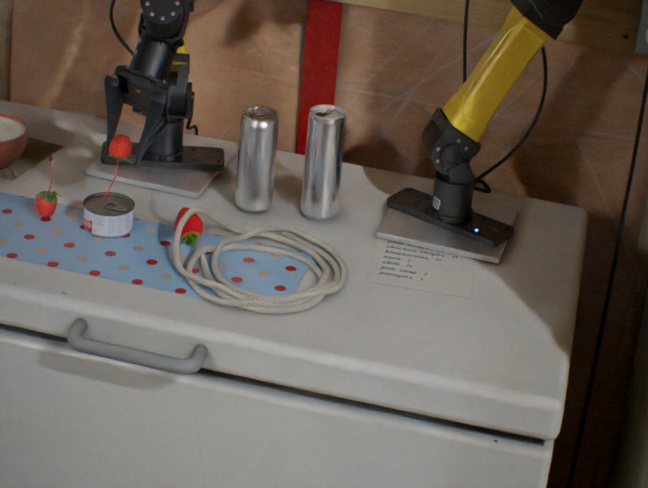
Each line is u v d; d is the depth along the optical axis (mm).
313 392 1941
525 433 1860
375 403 1893
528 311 2045
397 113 2527
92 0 2567
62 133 2445
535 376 1887
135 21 2557
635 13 2338
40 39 2608
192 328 1917
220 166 2342
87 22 2583
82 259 2048
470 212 2255
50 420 2024
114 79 2033
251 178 2210
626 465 2228
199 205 2246
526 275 2145
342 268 2088
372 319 1981
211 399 1951
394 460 1923
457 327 1984
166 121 2119
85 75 2614
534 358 1929
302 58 2525
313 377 1897
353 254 2150
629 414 2366
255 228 2194
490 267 2157
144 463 2014
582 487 2716
